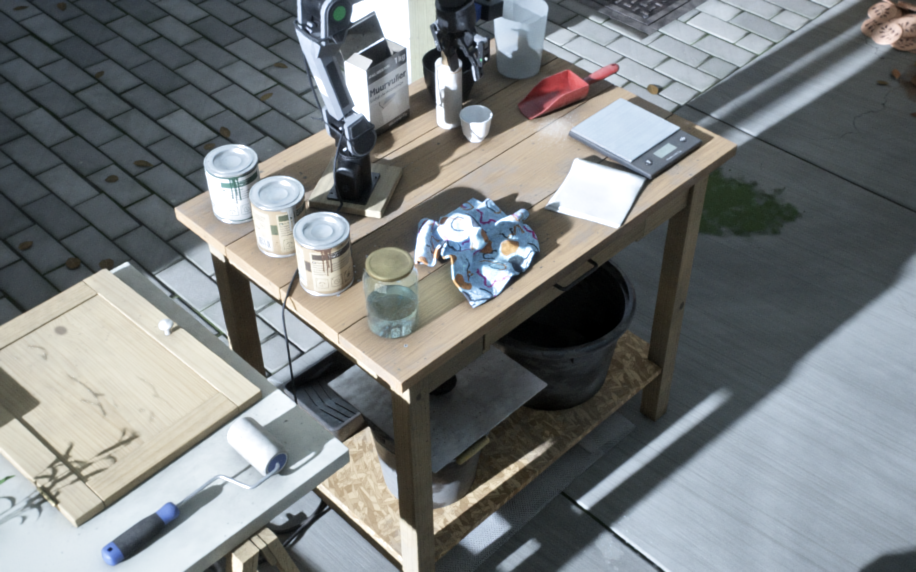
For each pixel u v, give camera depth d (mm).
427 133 2440
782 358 3098
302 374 2704
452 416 2342
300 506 2751
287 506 1843
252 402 1961
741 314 3223
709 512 2731
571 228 2203
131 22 4424
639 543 2668
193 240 3483
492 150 2393
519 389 2395
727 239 3461
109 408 1942
